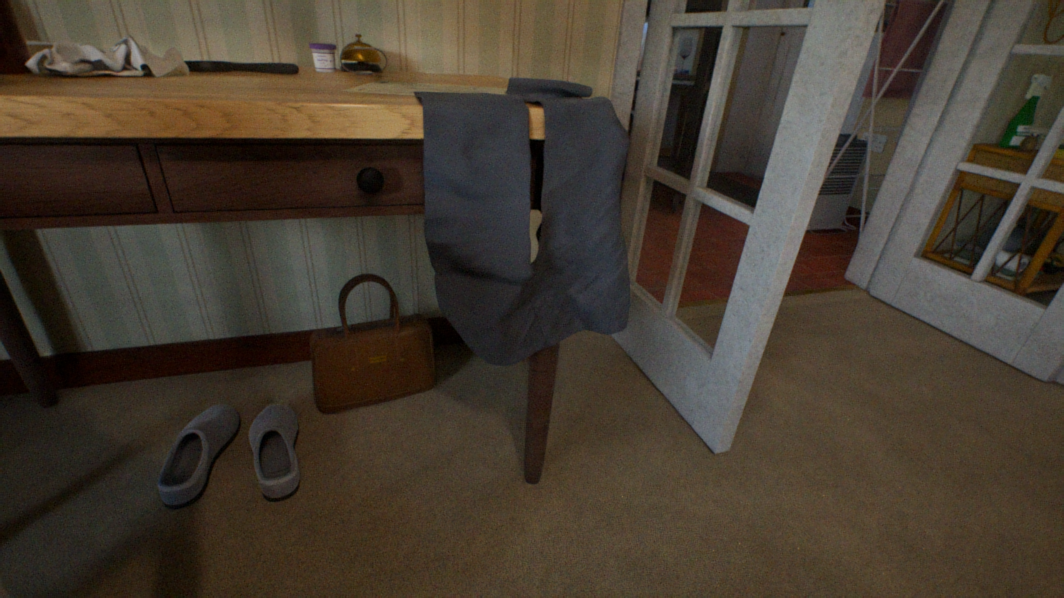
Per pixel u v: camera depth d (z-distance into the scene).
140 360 1.261
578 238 0.756
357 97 0.645
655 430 1.232
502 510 0.997
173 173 0.598
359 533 0.933
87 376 1.241
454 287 0.761
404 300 1.418
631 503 1.031
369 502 0.996
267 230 1.219
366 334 1.165
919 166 1.826
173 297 1.228
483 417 1.238
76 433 1.114
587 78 1.274
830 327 1.759
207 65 0.822
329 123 0.588
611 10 1.213
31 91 0.527
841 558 0.945
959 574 0.929
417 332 1.212
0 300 1.044
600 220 0.744
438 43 1.136
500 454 1.131
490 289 0.754
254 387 1.290
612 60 1.271
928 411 1.363
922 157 1.809
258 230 1.213
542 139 0.675
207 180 0.612
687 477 1.102
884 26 2.159
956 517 1.047
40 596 0.800
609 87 1.302
